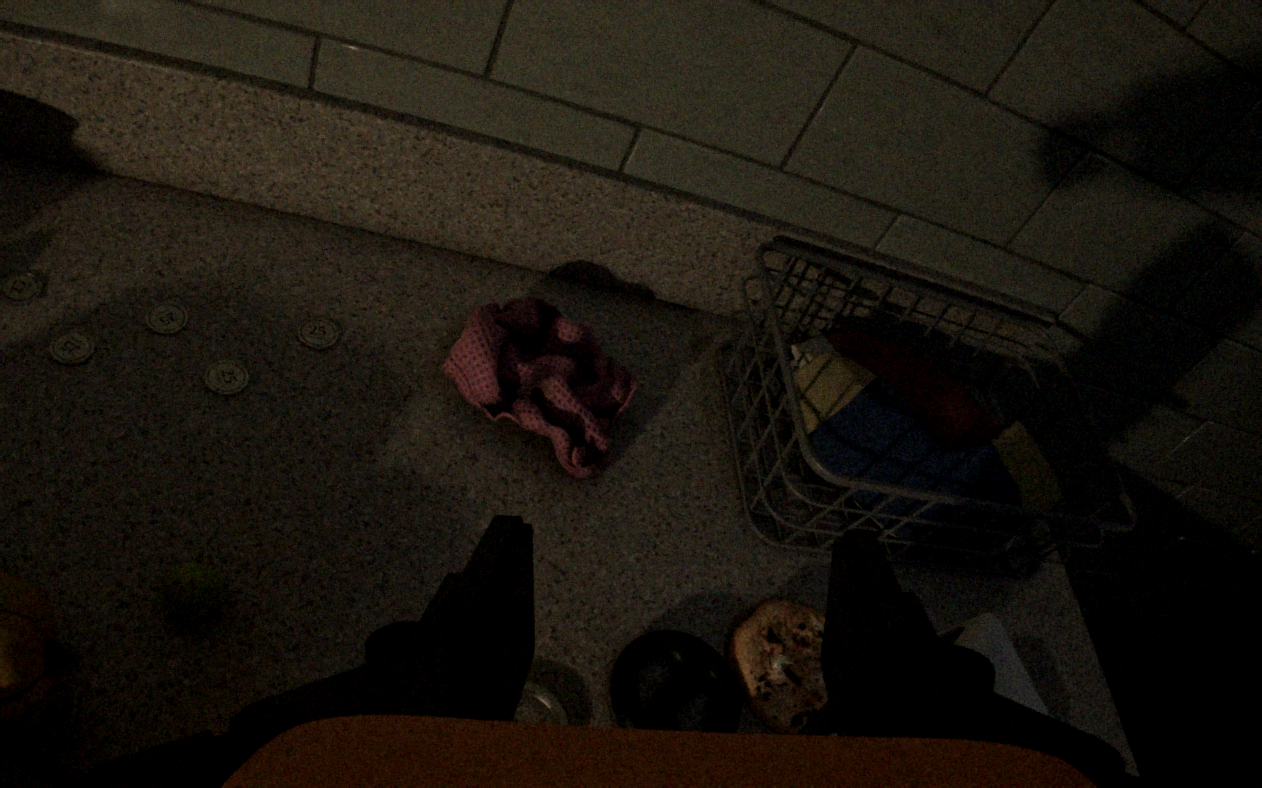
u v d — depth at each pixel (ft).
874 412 1.797
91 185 1.576
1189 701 5.018
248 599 1.216
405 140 1.649
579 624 1.426
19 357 1.284
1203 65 1.687
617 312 1.976
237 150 1.615
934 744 0.296
